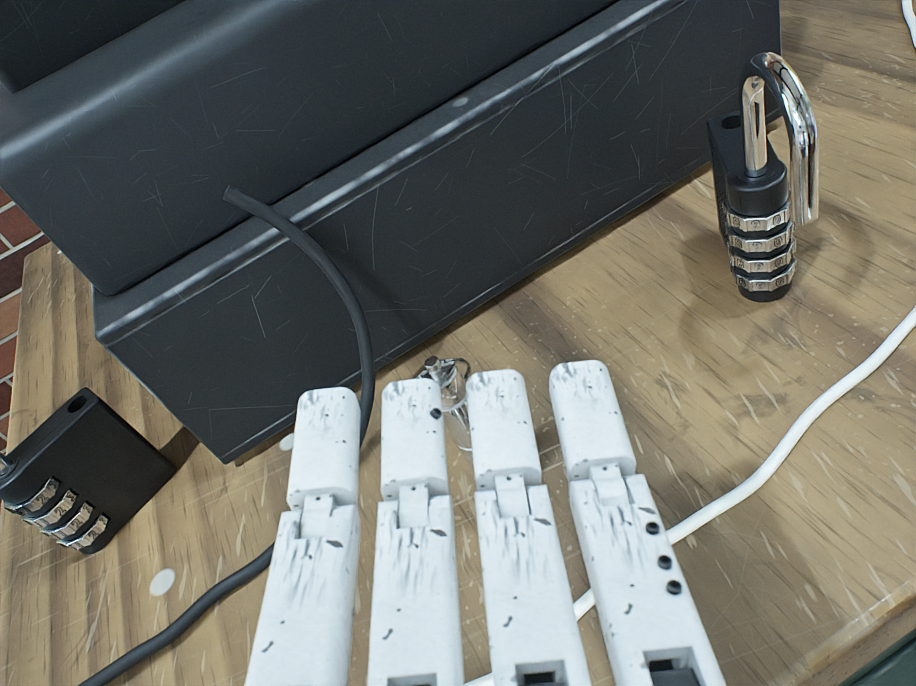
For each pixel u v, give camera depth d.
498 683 0.108
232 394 0.334
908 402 0.260
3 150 0.262
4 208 1.520
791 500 0.250
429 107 0.321
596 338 0.336
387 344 0.358
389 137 0.321
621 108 0.342
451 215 0.333
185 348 0.311
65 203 0.277
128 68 0.270
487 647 0.252
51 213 0.277
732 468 0.266
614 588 0.119
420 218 0.327
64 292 0.575
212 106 0.281
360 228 0.316
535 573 0.123
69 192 0.276
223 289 0.304
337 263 0.321
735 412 0.282
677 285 0.341
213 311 0.307
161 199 0.292
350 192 0.305
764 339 0.301
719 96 0.364
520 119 0.322
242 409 0.341
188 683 0.285
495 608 0.118
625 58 0.328
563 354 0.336
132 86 0.268
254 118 0.291
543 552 0.126
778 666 0.216
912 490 0.238
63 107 0.266
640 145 0.359
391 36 0.297
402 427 0.154
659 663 0.117
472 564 0.277
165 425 0.407
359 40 0.292
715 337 0.311
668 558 0.121
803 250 0.328
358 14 0.286
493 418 0.154
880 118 0.372
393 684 0.110
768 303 0.314
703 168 0.395
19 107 0.286
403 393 0.161
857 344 0.284
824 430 0.264
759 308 0.314
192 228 0.304
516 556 0.126
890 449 0.250
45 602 0.344
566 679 0.109
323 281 0.323
